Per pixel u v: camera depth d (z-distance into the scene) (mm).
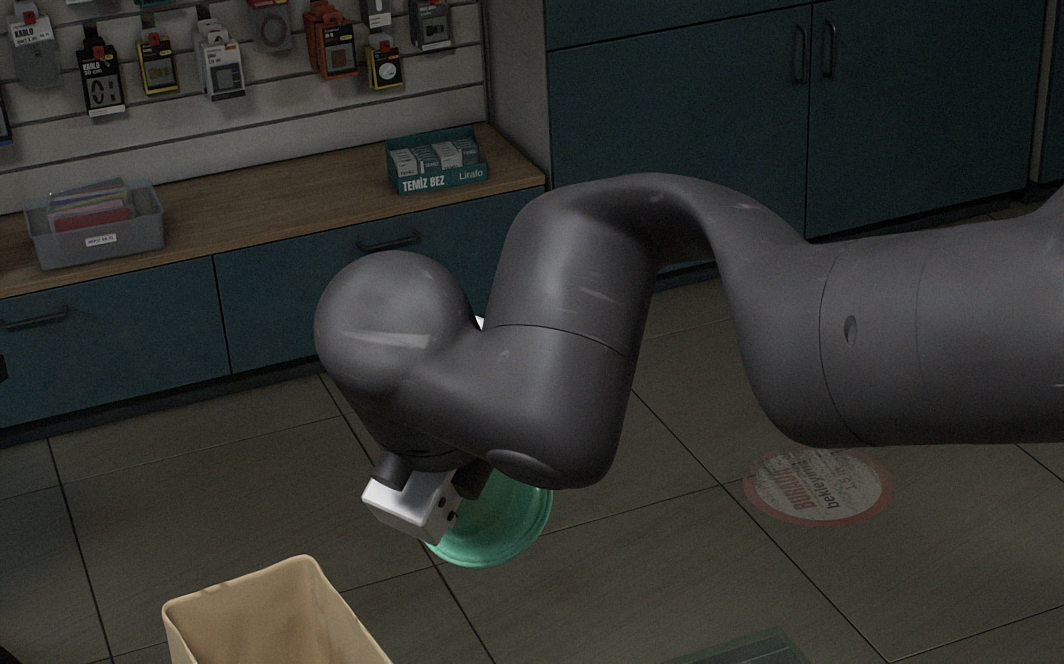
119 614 3007
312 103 3770
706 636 2877
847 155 3974
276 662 1188
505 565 3082
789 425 657
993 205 4304
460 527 1010
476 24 3841
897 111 3973
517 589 3017
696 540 3123
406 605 2991
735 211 699
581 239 760
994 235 602
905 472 3290
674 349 3763
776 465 3330
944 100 4014
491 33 3847
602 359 748
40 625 2989
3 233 3529
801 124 3881
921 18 3880
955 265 601
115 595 3057
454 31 3827
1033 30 4025
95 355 3444
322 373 3742
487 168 3716
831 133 3926
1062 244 579
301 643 1196
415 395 753
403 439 817
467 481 892
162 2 3410
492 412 738
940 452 3346
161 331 3478
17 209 3613
